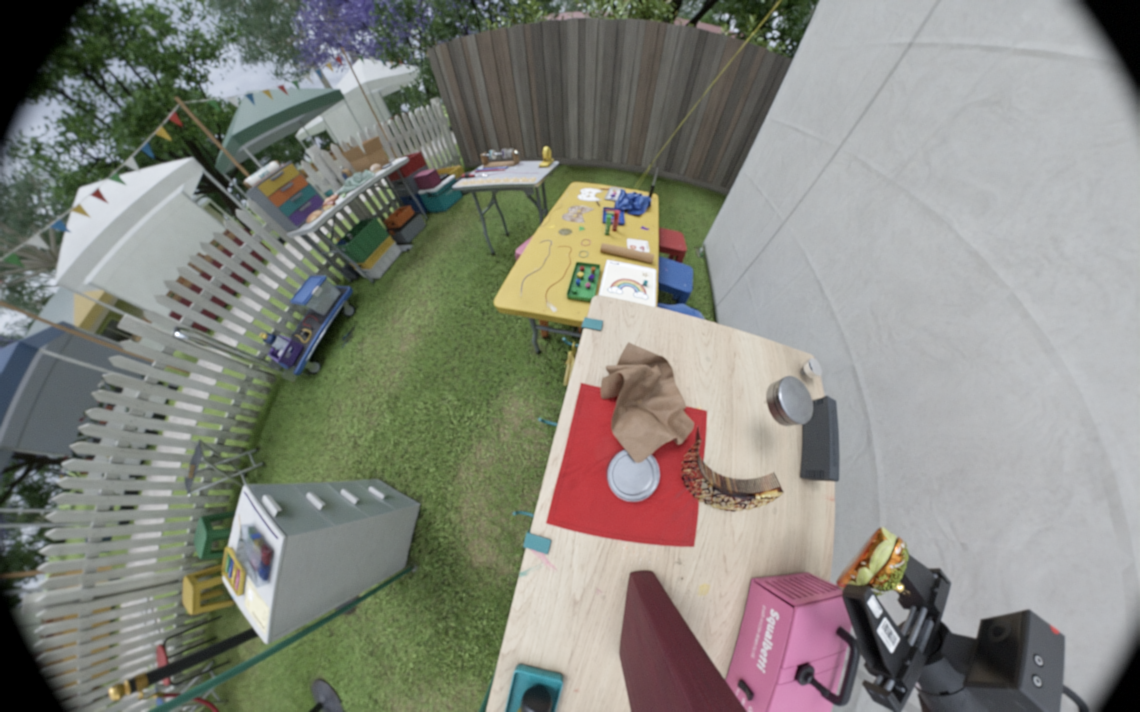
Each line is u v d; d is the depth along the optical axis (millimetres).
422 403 1045
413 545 724
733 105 1237
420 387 1086
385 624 520
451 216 1852
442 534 759
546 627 191
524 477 912
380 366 1117
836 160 327
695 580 218
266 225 682
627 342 373
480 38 961
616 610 204
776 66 766
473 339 1208
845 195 330
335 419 958
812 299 492
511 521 825
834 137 307
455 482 883
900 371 226
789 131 485
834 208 376
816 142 378
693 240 1668
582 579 224
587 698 139
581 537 249
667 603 155
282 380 1040
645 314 400
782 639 116
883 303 267
